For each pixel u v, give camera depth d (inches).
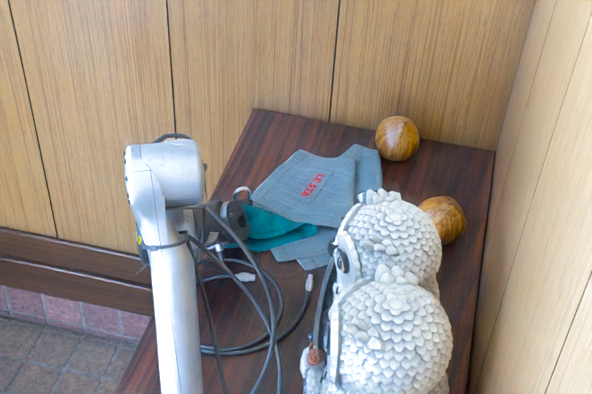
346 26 60.65
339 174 59.77
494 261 47.28
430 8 58.25
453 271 54.87
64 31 67.07
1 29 68.50
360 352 36.51
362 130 65.51
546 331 25.61
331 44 61.87
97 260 83.11
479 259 55.75
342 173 59.77
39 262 85.43
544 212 31.08
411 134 61.12
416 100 63.14
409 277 38.70
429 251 41.14
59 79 70.30
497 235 48.63
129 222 79.28
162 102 69.16
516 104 54.28
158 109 69.73
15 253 85.43
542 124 37.48
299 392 47.63
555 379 22.79
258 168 61.76
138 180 33.37
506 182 49.73
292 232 56.59
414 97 63.02
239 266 54.52
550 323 25.18
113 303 86.02
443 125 63.97
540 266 29.39
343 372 37.33
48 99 71.99
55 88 71.02
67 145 74.87
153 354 49.21
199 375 36.63
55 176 77.73
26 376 86.47
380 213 41.64
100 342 89.88
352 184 59.24
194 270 35.80
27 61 69.92
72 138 74.18
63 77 70.06
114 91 69.67
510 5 56.80
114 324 88.51
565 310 23.20
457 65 60.50
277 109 66.76
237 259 54.61
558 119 32.52
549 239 28.56
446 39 59.43
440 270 54.89
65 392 85.18
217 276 53.40
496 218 51.67
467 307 52.67
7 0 66.56
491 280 46.85
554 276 26.07
